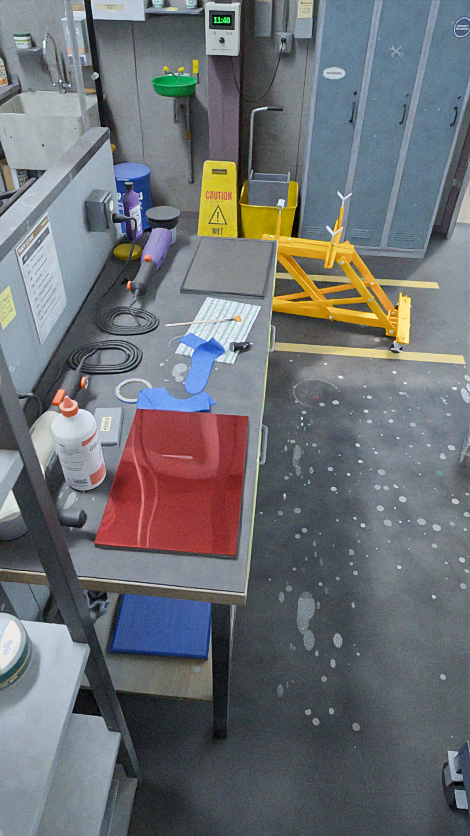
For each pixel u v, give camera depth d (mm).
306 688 1734
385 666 1789
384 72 3172
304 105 3740
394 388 2838
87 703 1691
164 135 3961
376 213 3725
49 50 3672
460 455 2493
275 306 3260
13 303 1308
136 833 1455
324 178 3604
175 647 1552
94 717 1240
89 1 1687
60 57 3694
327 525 2197
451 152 3422
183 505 1143
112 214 1789
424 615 1921
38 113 3826
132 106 3853
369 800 1518
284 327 3239
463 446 2504
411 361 3012
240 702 1700
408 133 3374
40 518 684
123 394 1422
